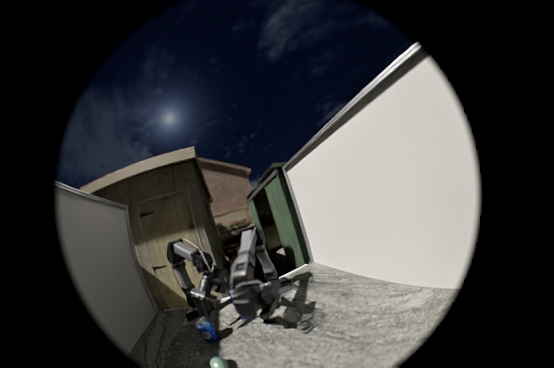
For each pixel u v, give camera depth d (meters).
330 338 0.246
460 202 0.104
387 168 0.342
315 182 0.736
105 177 1.105
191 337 0.326
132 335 0.181
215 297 0.420
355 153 0.453
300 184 0.879
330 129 0.532
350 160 0.486
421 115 0.170
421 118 0.174
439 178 0.169
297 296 0.566
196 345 0.280
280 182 2.258
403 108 0.216
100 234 0.301
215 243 2.486
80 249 0.146
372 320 0.232
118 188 1.365
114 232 0.417
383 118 0.296
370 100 0.310
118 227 0.465
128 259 0.469
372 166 0.398
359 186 0.475
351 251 0.567
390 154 0.317
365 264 0.485
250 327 0.404
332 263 0.719
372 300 0.319
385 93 0.247
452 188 0.129
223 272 0.463
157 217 1.565
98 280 0.186
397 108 0.234
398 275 0.314
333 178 0.603
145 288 0.501
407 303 0.193
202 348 0.268
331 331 0.275
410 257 0.274
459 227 0.103
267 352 0.254
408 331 0.101
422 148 0.204
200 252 0.511
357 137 0.421
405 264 0.291
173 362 0.154
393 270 0.340
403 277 0.290
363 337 0.188
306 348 0.238
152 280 1.301
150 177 1.631
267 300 0.347
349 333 0.232
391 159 0.319
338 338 0.233
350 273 0.576
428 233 0.214
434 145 0.163
